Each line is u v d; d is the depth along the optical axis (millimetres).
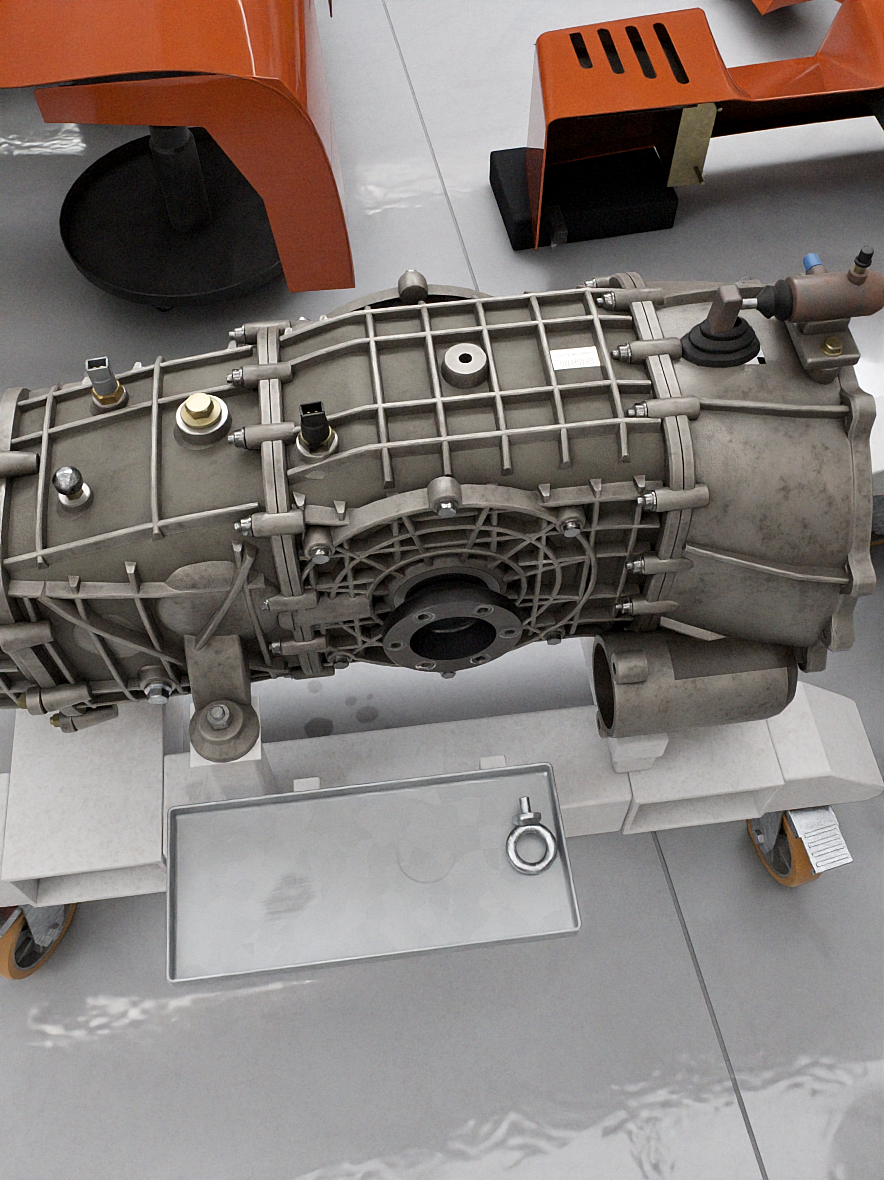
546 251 1935
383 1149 1187
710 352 848
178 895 919
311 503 824
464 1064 1232
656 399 823
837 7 2334
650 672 954
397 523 823
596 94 1647
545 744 1125
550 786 966
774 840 1265
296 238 1584
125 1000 1270
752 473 834
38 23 1399
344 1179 1172
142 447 867
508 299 885
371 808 959
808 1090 1216
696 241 1948
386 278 1901
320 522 820
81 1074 1228
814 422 846
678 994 1271
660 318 881
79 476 830
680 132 1791
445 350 862
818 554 868
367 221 1979
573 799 1093
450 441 809
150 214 1877
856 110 2027
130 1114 1206
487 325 874
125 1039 1247
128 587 849
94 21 1391
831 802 1184
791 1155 1182
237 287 1754
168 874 912
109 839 1073
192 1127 1199
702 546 863
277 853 938
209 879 926
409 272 909
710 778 1105
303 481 823
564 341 865
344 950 895
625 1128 1197
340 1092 1217
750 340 848
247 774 962
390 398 836
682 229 1965
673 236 1955
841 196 2011
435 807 959
